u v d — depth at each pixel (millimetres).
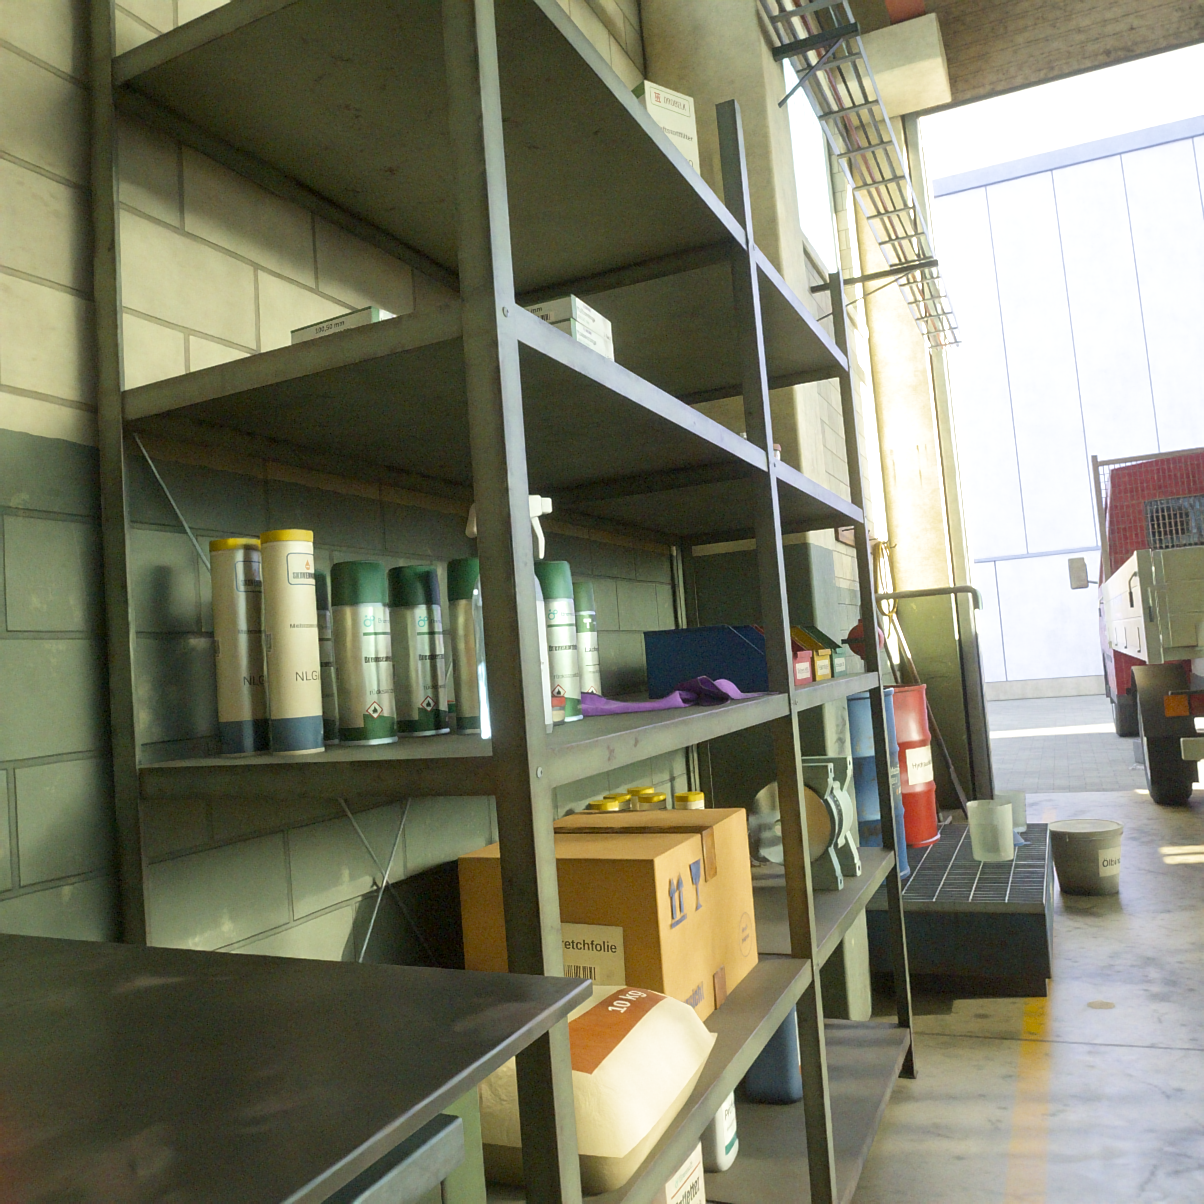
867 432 5962
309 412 1195
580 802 2062
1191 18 5723
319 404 1164
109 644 1049
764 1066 2043
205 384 1006
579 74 1190
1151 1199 1763
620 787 2248
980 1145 2023
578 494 1819
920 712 3702
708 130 2803
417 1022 579
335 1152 422
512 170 1412
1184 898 3693
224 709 1092
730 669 1796
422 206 1499
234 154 1284
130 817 1029
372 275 1582
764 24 2819
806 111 5806
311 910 1318
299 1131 444
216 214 1282
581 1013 1096
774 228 2716
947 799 6125
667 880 1296
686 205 1565
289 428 1260
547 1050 820
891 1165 1977
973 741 6139
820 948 1673
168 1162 421
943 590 3162
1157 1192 1783
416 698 1219
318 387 1097
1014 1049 2485
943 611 6167
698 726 1230
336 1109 466
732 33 2781
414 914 1519
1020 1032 2590
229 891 1194
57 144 1071
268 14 988
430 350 1004
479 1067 513
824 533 2833
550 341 959
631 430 1422
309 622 1078
